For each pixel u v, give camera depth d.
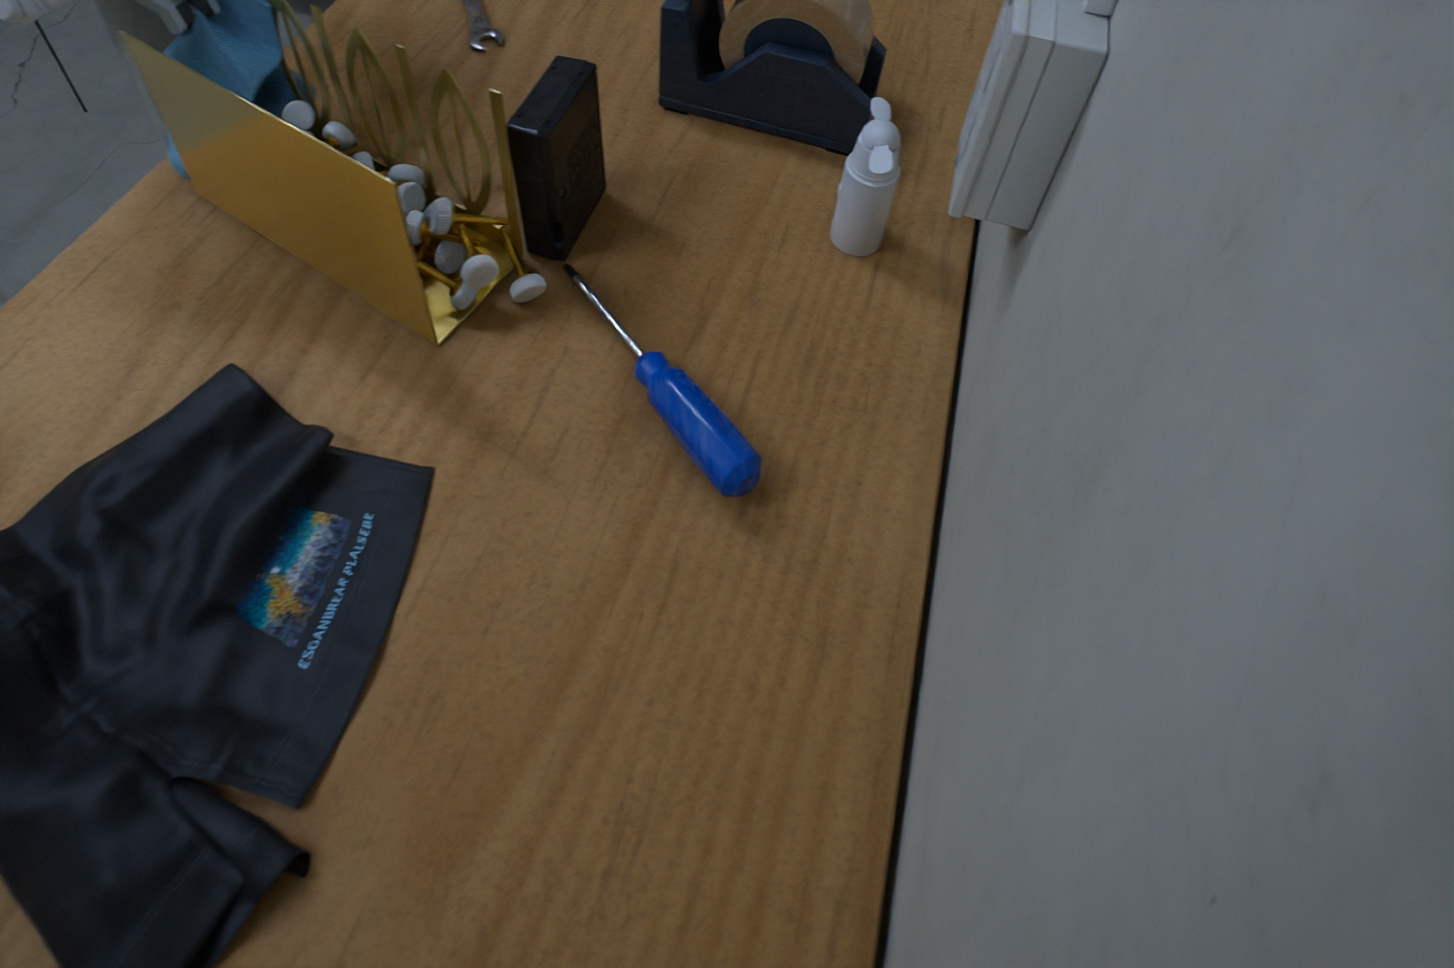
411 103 0.585
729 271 0.616
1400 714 0.117
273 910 0.371
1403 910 0.108
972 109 0.473
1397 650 0.120
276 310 0.591
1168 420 0.218
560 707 0.425
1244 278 0.196
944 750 0.358
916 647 0.445
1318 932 0.121
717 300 0.599
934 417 0.537
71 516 0.475
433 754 0.411
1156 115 0.291
